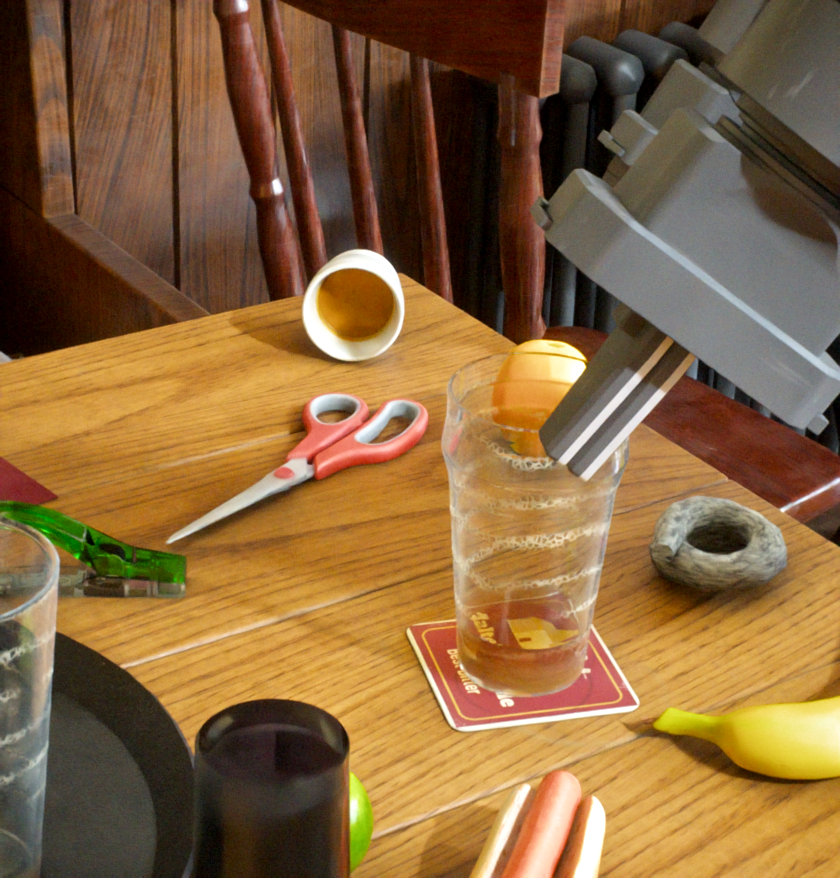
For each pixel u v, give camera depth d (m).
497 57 1.443
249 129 1.766
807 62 0.687
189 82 1.989
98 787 0.950
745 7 1.161
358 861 0.886
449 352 1.384
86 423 1.277
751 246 0.712
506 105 1.454
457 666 1.053
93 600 1.100
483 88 2.093
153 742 0.966
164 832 0.916
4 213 1.849
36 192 1.779
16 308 1.876
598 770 0.983
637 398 0.739
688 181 0.702
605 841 0.937
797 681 1.055
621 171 1.182
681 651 1.076
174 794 0.931
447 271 1.606
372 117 2.123
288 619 1.091
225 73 1.753
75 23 1.898
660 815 0.955
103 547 1.103
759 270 0.716
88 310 1.742
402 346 1.389
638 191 0.720
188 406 1.301
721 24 1.171
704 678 1.055
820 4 0.689
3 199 1.844
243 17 1.724
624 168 1.181
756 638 1.089
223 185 2.056
